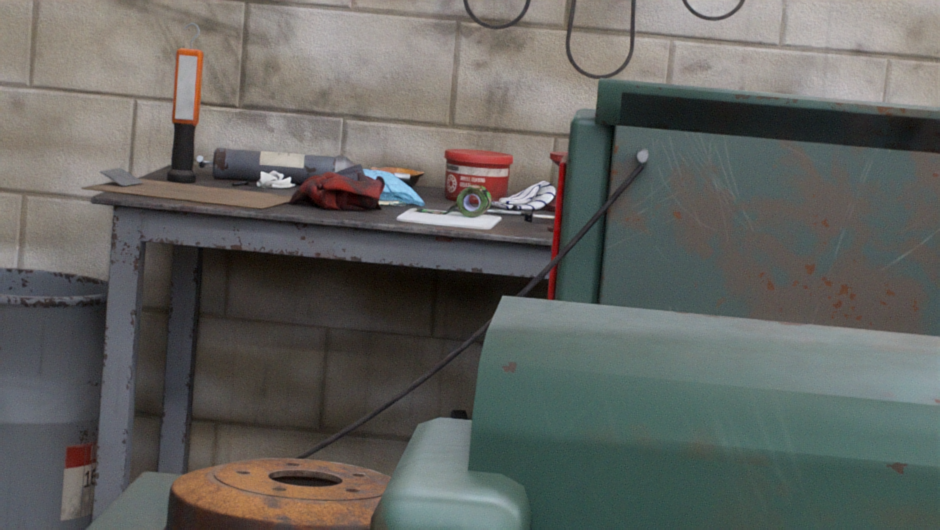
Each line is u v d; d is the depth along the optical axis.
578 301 2.507
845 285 2.451
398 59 4.733
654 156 2.450
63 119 4.790
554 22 4.704
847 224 2.444
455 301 4.778
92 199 4.081
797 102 2.434
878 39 4.666
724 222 2.452
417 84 4.736
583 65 4.709
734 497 0.736
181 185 4.346
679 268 2.461
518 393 0.743
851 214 2.443
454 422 0.813
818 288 2.453
